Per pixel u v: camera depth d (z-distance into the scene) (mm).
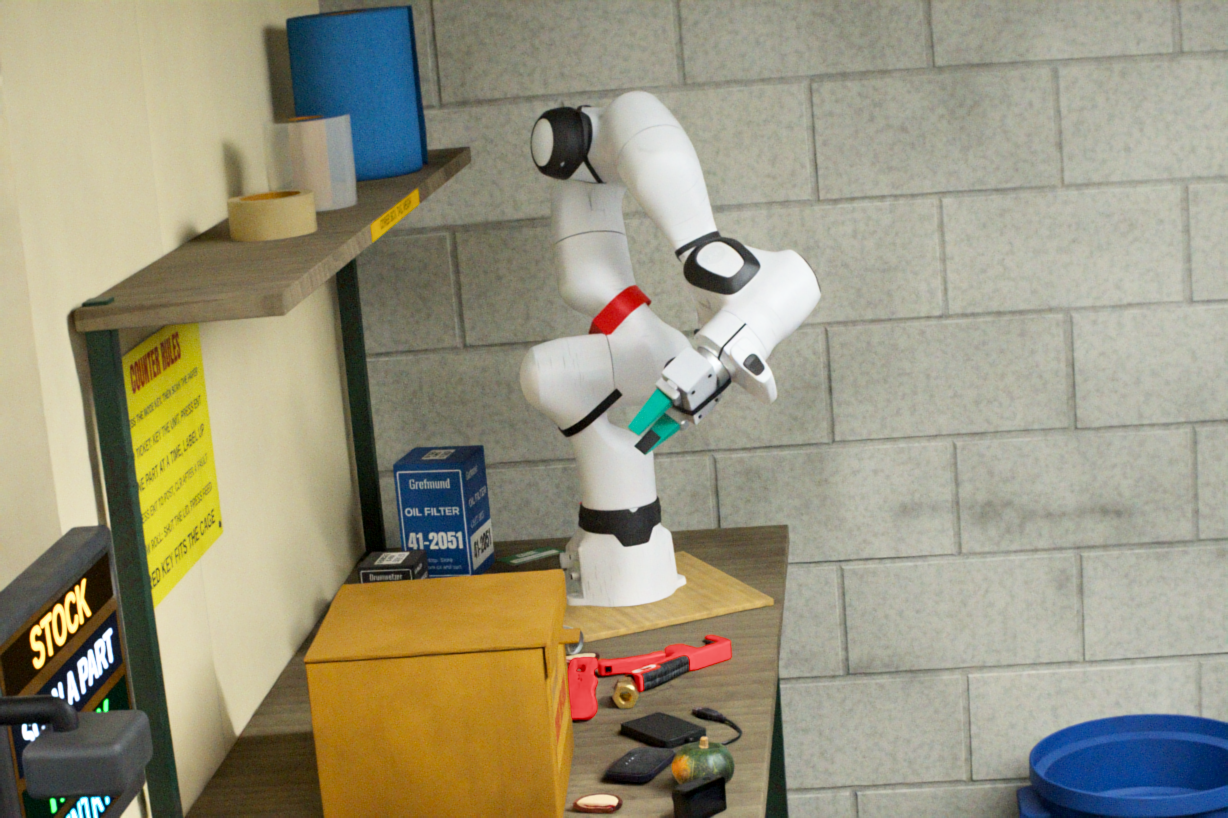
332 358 4038
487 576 3103
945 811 4331
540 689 2833
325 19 3579
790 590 4251
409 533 3943
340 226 3161
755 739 3128
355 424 4086
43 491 2642
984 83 3987
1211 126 3968
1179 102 3963
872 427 4160
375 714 2851
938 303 4093
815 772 4335
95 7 2849
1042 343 4093
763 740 3122
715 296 3335
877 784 4331
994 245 4058
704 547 4020
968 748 4299
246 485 3449
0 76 2524
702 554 3980
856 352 4129
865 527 4208
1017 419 4132
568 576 3844
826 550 4225
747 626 3589
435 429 4237
